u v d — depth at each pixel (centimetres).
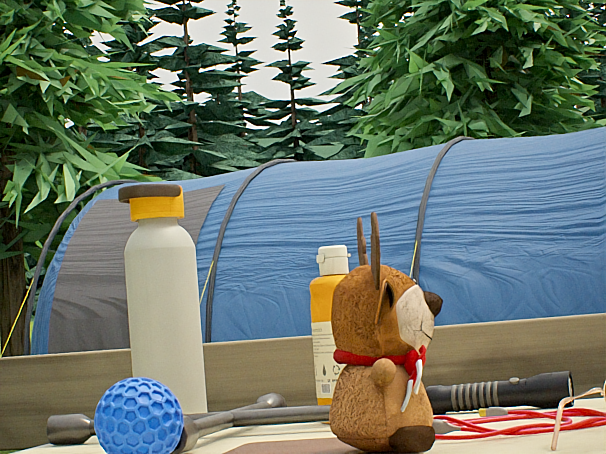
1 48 1432.8
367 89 2123.4
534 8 2002.2
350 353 98.9
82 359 163.6
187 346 137.8
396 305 98.2
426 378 154.3
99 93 1467.5
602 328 150.2
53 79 1469.1
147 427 103.8
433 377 154.1
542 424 108.4
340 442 110.6
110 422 104.5
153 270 137.5
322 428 131.1
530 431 106.8
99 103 1495.6
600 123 2314.4
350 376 99.2
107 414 104.9
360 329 98.0
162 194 138.3
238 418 128.8
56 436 132.2
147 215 138.9
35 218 1571.4
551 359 151.3
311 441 113.6
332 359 134.0
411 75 1997.9
